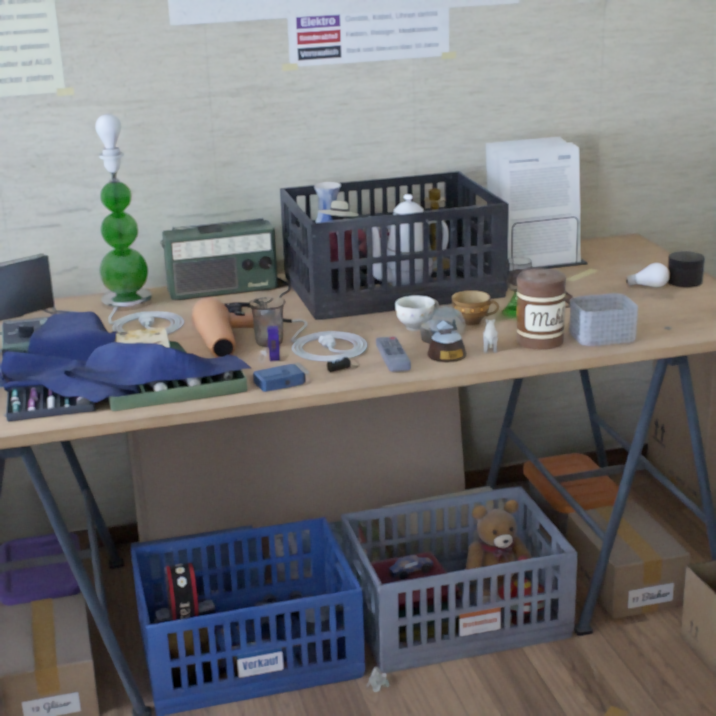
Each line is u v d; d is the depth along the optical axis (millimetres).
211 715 2749
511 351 2687
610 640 2962
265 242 3066
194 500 3349
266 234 3059
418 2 3135
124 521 3440
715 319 2829
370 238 2864
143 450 3292
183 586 2715
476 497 3171
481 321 2864
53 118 3007
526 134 3342
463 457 3654
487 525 3052
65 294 3169
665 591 3052
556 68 3297
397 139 3252
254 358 2695
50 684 2694
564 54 3289
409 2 3129
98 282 3180
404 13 3137
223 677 2875
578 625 2992
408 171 3292
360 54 3146
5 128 2986
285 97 3136
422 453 3490
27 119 2992
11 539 3371
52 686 2698
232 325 2803
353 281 2982
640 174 3474
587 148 3403
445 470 3516
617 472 3261
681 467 3562
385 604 2801
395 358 2606
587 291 3035
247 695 2791
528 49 3258
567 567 2897
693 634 2896
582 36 3284
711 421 3377
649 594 3042
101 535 3295
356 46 3136
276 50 3088
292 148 3188
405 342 2756
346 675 2843
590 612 2967
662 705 2733
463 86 3248
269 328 2651
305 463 3409
